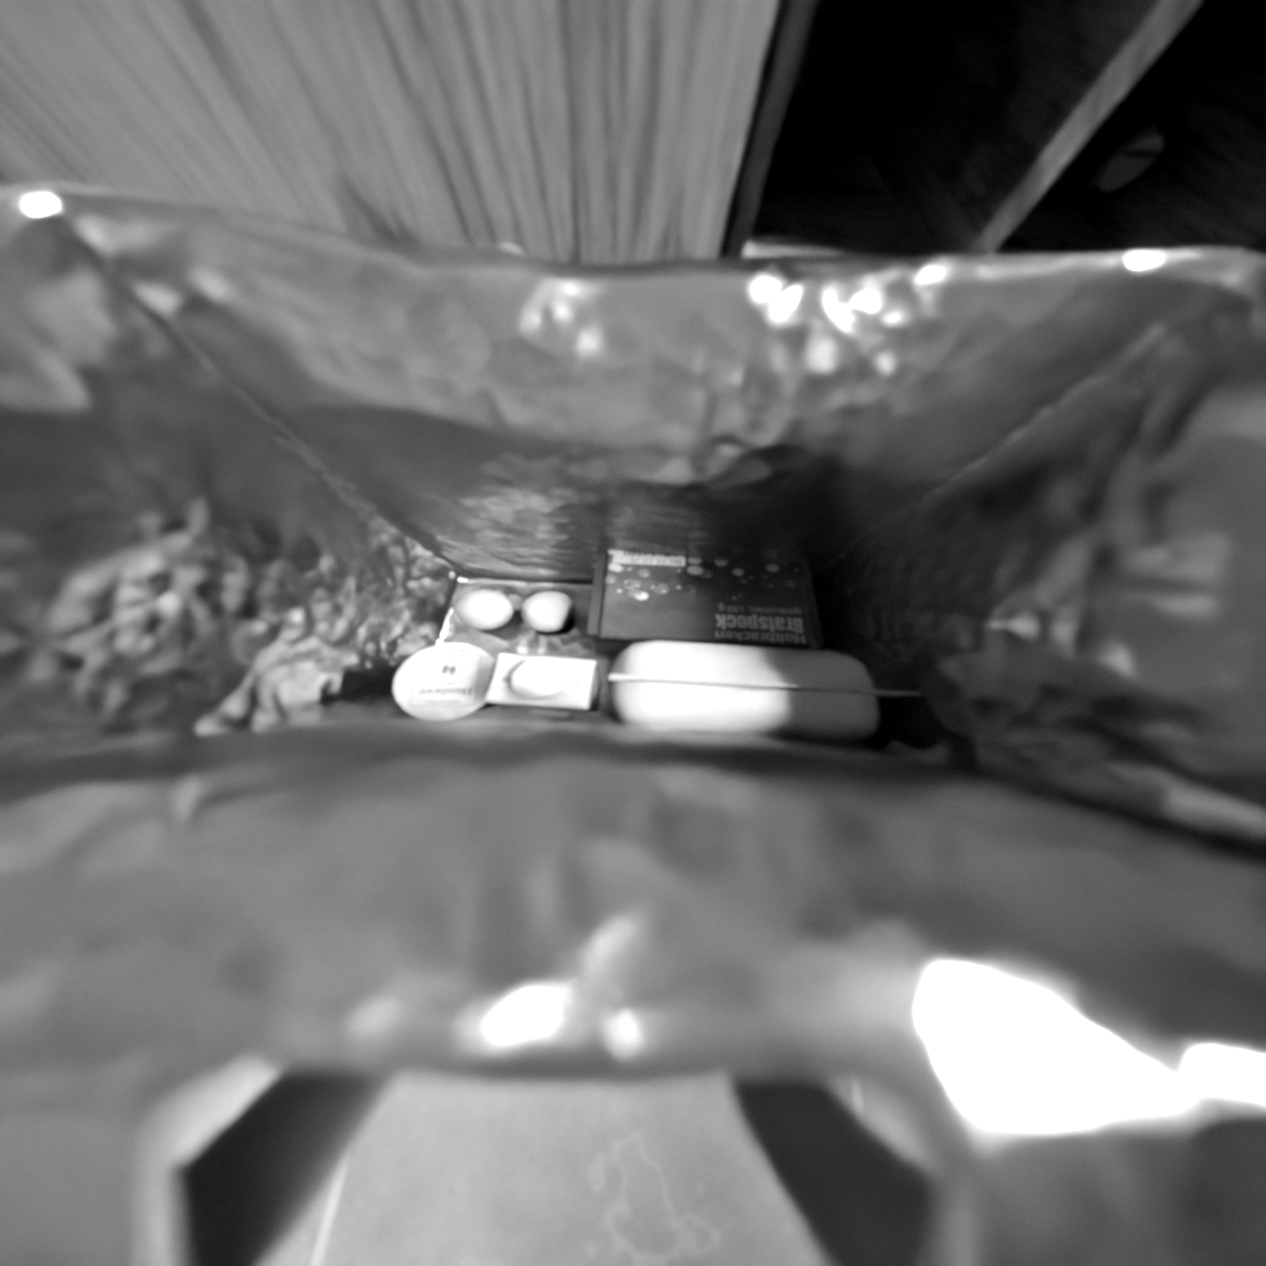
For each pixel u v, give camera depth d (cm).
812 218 21.4
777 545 25.9
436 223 15.3
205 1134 20.8
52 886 5.8
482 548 28.9
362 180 14.2
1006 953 5.6
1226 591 9.3
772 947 5.8
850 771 10.0
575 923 6.3
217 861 6.5
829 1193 6.8
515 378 13.5
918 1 22.2
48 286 10.0
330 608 21.7
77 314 10.6
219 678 15.7
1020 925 6.0
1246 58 16.8
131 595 12.6
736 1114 21.7
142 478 12.2
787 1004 5.3
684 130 12.6
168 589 13.8
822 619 29.6
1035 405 14.1
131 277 11.5
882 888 6.5
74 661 11.3
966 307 11.5
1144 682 10.7
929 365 12.8
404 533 27.5
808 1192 6.8
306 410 15.8
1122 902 6.4
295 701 19.6
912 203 21.0
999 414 14.5
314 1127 8.2
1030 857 7.4
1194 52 18.5
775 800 8.4
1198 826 9.8
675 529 24.3
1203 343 10.2
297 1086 9.1
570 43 11.0
